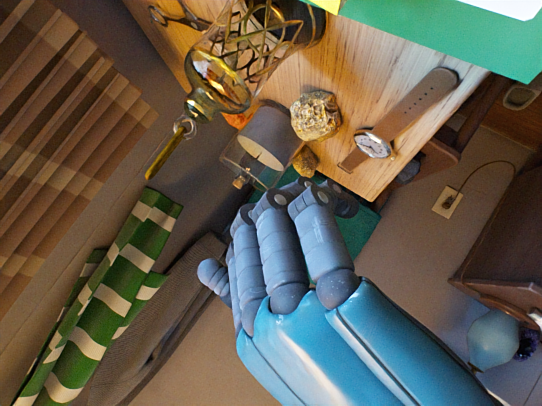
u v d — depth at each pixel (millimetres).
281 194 136
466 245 1073
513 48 105
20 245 345
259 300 119
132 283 613
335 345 94
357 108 257
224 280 166
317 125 279
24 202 309
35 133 285
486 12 100
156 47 430
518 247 797
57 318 618
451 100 187
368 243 1122
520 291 688
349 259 99
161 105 530
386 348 87
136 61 438
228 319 1135
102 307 622
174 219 631
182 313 910
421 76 184
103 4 357
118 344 879
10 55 239
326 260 97
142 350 843
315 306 98
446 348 93
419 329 92
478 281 847
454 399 85
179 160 672
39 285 524
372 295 90
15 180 288
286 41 185
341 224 1056
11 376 598
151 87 489
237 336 133
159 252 619
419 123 224
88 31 360
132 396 916
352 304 88
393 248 1106
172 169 669
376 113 246
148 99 498
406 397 88
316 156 423
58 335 562
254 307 117
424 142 243
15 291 366
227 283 166
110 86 321
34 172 306
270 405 1051
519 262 754
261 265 130
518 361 881
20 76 245
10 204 303
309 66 246
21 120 266
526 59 105
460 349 1006
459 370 89
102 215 560
